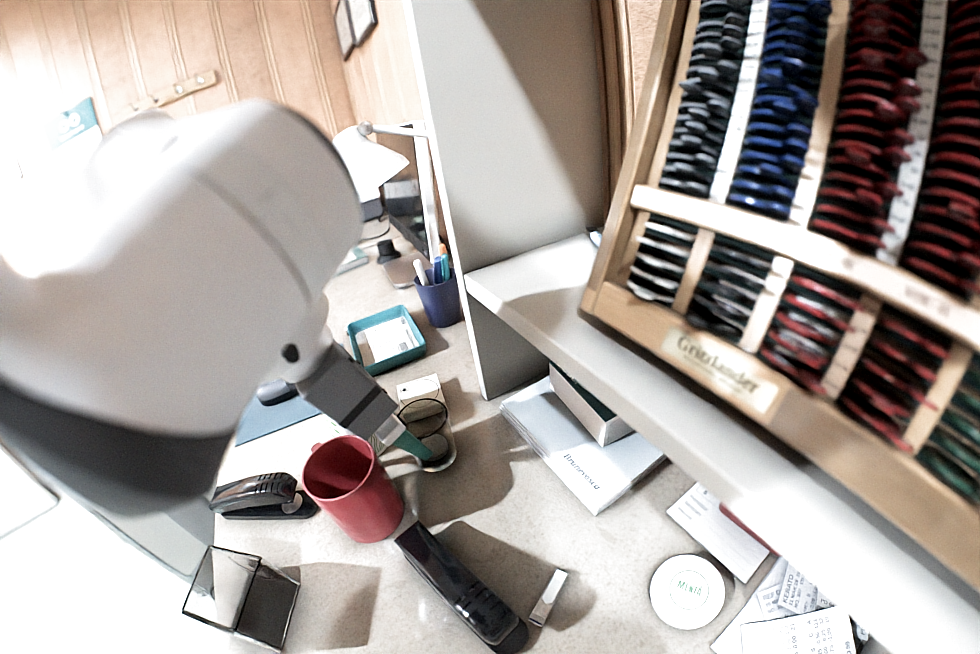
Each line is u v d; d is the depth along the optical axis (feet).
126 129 0.341
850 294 0.425
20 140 2.259
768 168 0.445
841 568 0.318
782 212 0.467
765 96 0.451
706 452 0.554
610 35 1.047
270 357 0.401
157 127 0.350
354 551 1.109
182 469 0.275
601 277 0.822
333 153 0.407
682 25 0.590
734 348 0.562
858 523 0.358
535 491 1.239
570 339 0.882
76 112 2.691
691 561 0.876
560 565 0.997
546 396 1.523
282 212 0.354
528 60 1.015
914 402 0.314
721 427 0.588
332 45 4.413
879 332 0.405
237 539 1.148
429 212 2.182
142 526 1.951
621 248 0.807
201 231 0.285
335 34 4.340
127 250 0.236
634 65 1.037
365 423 0.950
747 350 0.574
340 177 0.419
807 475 0.459
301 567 1.057
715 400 0.643
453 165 1.082
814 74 0.389
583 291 1.066
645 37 0.937
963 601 0.176
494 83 1.007
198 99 3.788
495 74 0.993
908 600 0.228
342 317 2.562
